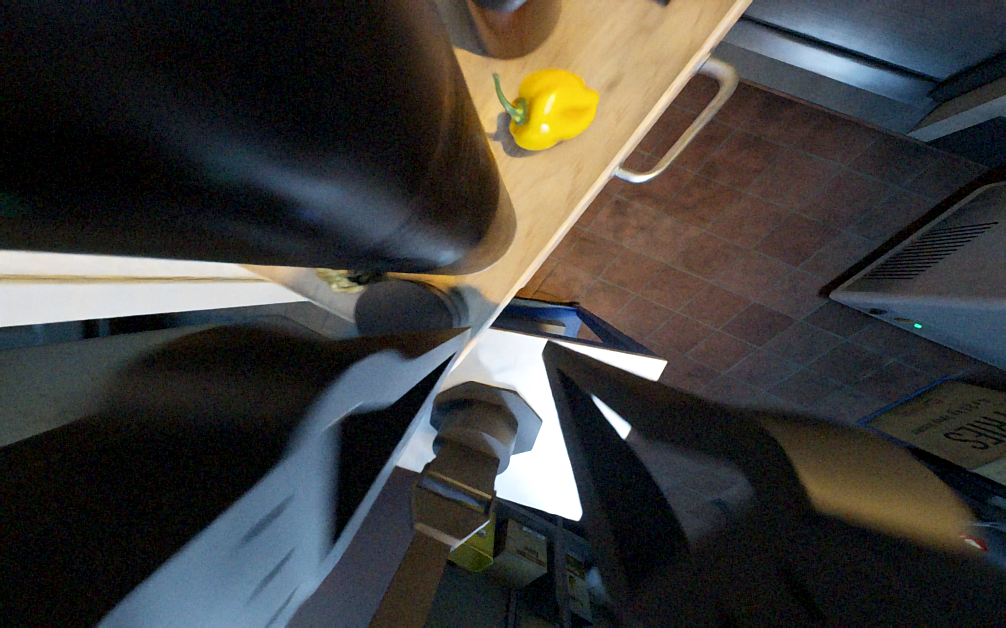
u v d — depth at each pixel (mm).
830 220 804
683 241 909
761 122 771
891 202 760
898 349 865
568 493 410
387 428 51
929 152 713
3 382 638
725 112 781
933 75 655
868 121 720
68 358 757
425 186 50
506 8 112
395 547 784
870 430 961
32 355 726
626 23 124
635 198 902
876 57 668
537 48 135
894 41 628
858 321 866
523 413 371
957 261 613
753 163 803
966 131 643
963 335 685
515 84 142
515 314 893
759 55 728
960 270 598
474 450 317
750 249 874
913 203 751
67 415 625
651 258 949
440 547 214
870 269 768
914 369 873
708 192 851
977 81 614
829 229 810
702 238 894
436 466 277
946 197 732
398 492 945
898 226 773
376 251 62
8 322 202
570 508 419
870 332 868
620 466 53
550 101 112
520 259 171
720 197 847
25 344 1255
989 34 558
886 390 909
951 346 781
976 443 732
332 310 220
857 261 819
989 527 716
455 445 315
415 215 56
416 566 198
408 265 89
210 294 315
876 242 796
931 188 733
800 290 876
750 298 917
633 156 866
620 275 991
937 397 846
